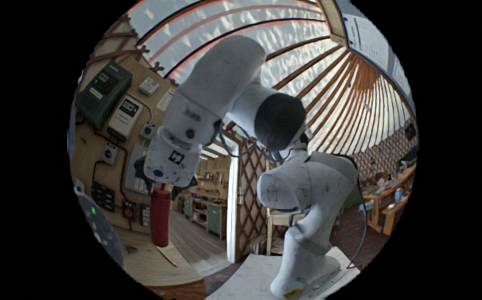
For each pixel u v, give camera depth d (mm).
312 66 1144
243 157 1819
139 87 355
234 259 797
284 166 223
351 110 1879
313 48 873
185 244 1007
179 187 177
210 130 132
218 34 638
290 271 70
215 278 367
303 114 122
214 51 88
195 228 1893
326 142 2736
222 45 86
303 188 156
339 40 174
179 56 681
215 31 591
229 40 85
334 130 2405
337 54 895
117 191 180
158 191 154
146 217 250
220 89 108
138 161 116
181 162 143
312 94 1573
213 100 110
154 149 113
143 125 376
